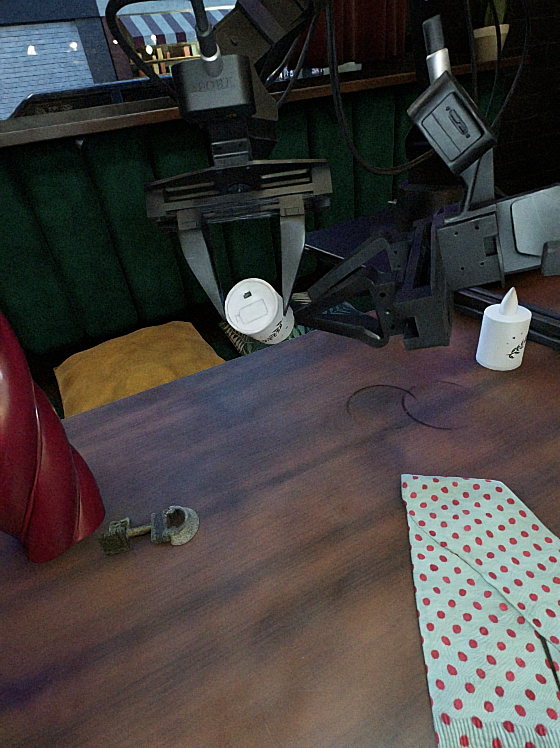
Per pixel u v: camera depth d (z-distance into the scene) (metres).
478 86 1.364
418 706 0.224
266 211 0.362
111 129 0.945
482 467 0.351
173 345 0.999
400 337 0.538
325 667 0.244
